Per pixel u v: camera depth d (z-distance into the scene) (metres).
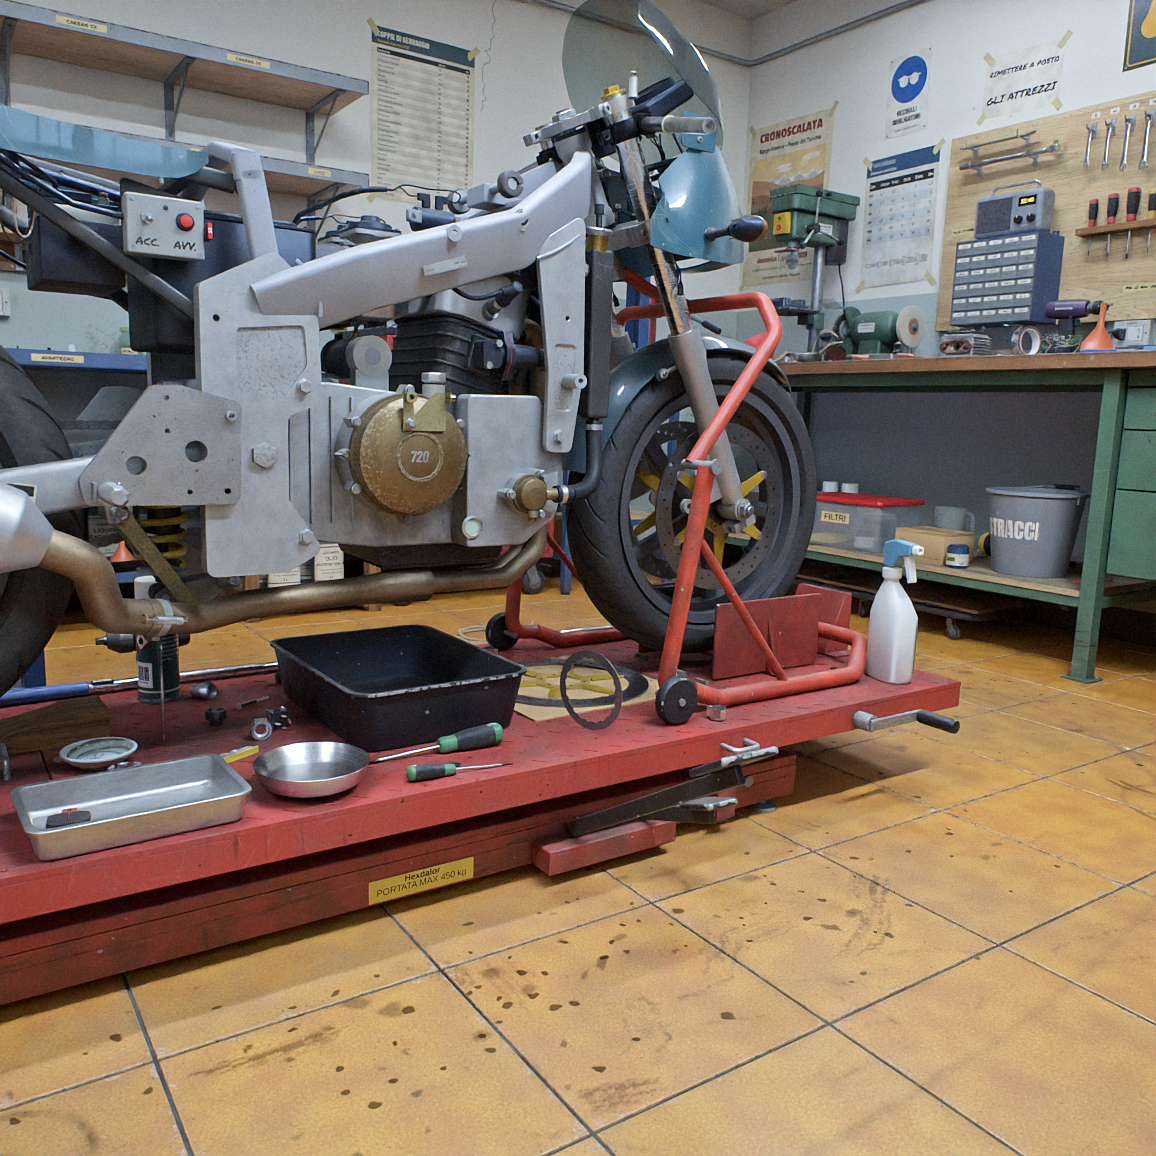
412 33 3.638
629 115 1.576
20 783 1.279
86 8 3.056
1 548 1.042
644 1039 1.112
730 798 1.416
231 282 1.234
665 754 1.519
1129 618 3.278
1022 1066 1.086
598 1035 1.117
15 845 1.101
